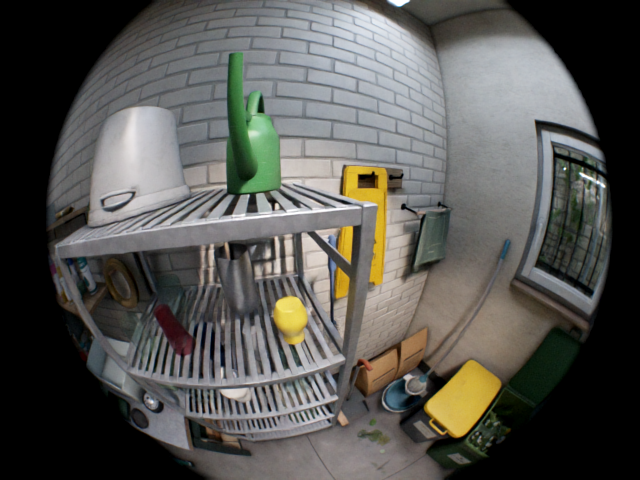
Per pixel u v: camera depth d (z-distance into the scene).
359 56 0.556
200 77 0.357
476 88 0.578
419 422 0.468
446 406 0.408
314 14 0.399
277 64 0.457
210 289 0.540
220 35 0.307
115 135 0.107
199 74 0.350
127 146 0.135
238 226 0.171
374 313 1.049
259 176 0.314
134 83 0.202
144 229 0.123
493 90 0.481
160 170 0.212
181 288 0.493
